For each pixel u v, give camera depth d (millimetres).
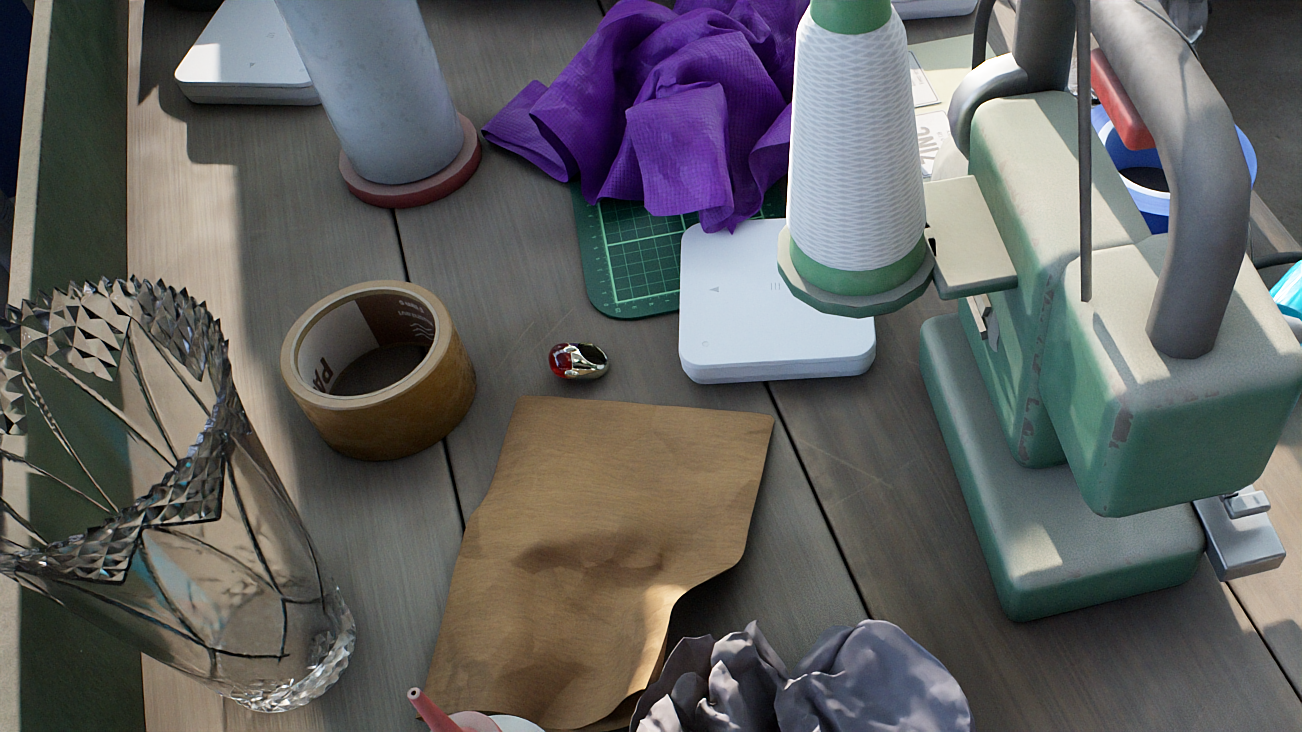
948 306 692
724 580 581
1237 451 462
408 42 652
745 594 577
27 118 614
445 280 688
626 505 590
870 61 397
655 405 639
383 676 543
